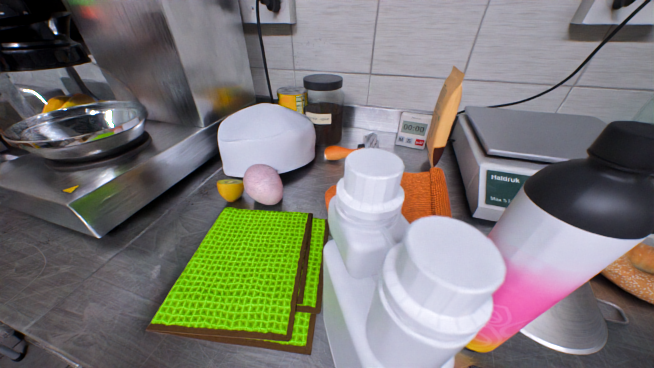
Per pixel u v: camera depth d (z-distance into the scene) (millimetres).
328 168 462
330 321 183
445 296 62
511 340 219
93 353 213
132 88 437
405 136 519
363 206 107
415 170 454
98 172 321
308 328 226
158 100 435
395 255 85
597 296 252
